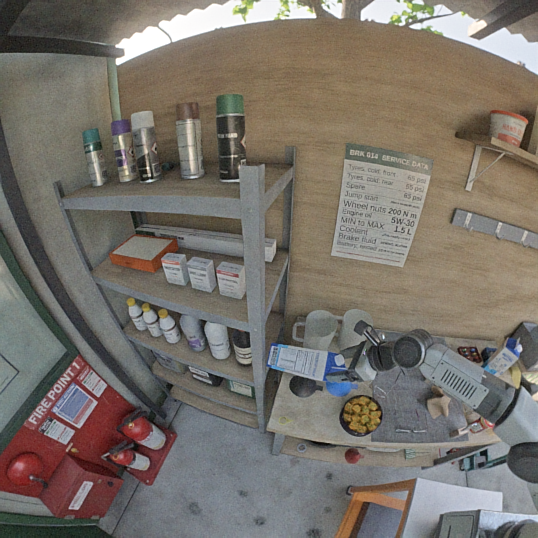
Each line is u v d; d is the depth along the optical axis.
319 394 0.734
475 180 0.511
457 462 0.852
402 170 0.593
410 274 0.782
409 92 0.455
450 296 0.768
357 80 0.488
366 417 0.591
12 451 0.328
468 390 0.237
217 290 0.681
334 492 0.904
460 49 0.313
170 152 0.786
